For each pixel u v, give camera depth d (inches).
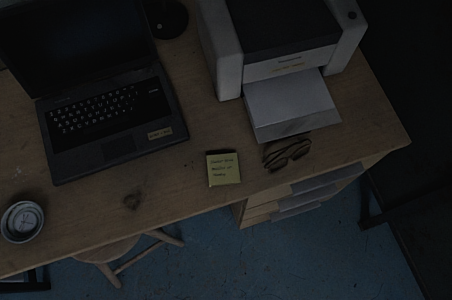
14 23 28.56
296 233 60.07
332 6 30.79
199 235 59.94
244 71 31.47
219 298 56.43
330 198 62.22
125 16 31.40
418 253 47.25
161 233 50.31
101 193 32.35
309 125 34.01
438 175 38.85
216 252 58.95
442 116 35.66
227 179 32.41
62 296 56.52
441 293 44.90
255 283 57.23
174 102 34.64
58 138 33.25
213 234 60.00
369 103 35.65
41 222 30.53
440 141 36.98
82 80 34.70
